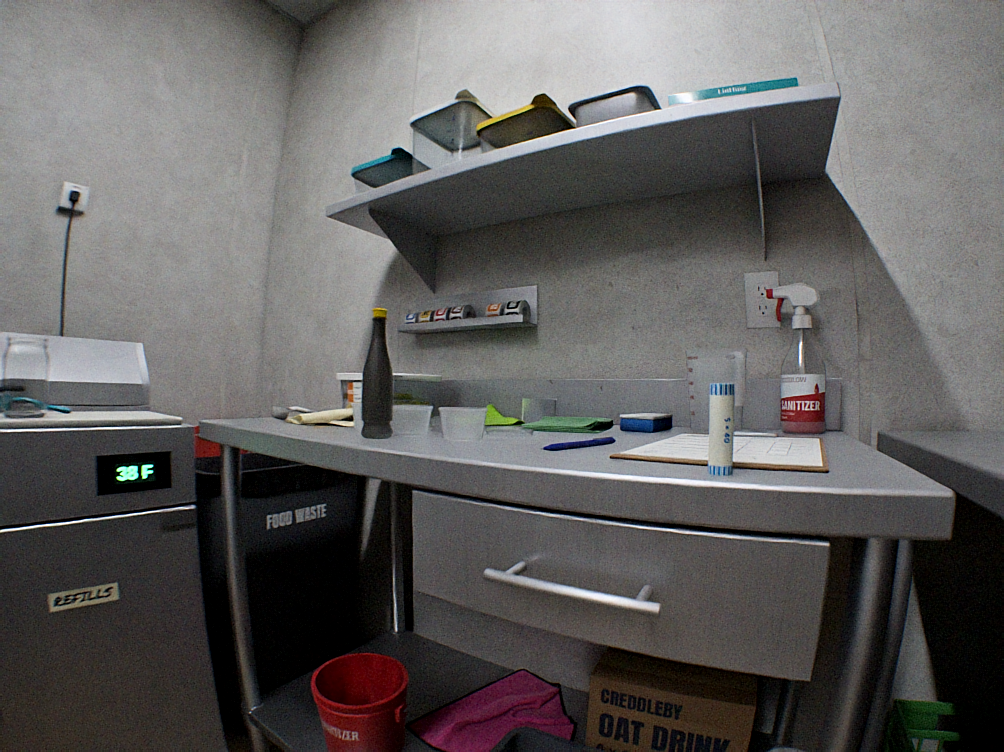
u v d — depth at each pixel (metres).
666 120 0.684
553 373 1.099
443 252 1.291
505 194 1.004
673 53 0.969
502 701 0.907
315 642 1.179
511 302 1.100
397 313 1.367
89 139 1.132
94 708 0.551
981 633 0.596
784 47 0.836
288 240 1.712
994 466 0.328
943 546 0.658
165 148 1.369
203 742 0.711
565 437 0.728
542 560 0.439
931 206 0.694
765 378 0.858
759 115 0.629
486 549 0.473
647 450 0.528
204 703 0.732
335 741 0.688
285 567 1.110
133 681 0.621
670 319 0.964
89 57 1.082
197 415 1.520
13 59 0.880
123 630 0.625
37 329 1.043
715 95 0.716
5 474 0.494
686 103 0.740
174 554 0.731
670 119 0.681
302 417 0.813
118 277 1.263
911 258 0.717
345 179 1.548
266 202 1.766
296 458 0.643
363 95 1.541
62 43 0.997
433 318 1.258
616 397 0.993
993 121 0.618
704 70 0.931
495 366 1.183
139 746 0.601
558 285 1.103
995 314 0.631
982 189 0.639
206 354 1.557
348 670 0.837
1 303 0.948
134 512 0.677
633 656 0.782
